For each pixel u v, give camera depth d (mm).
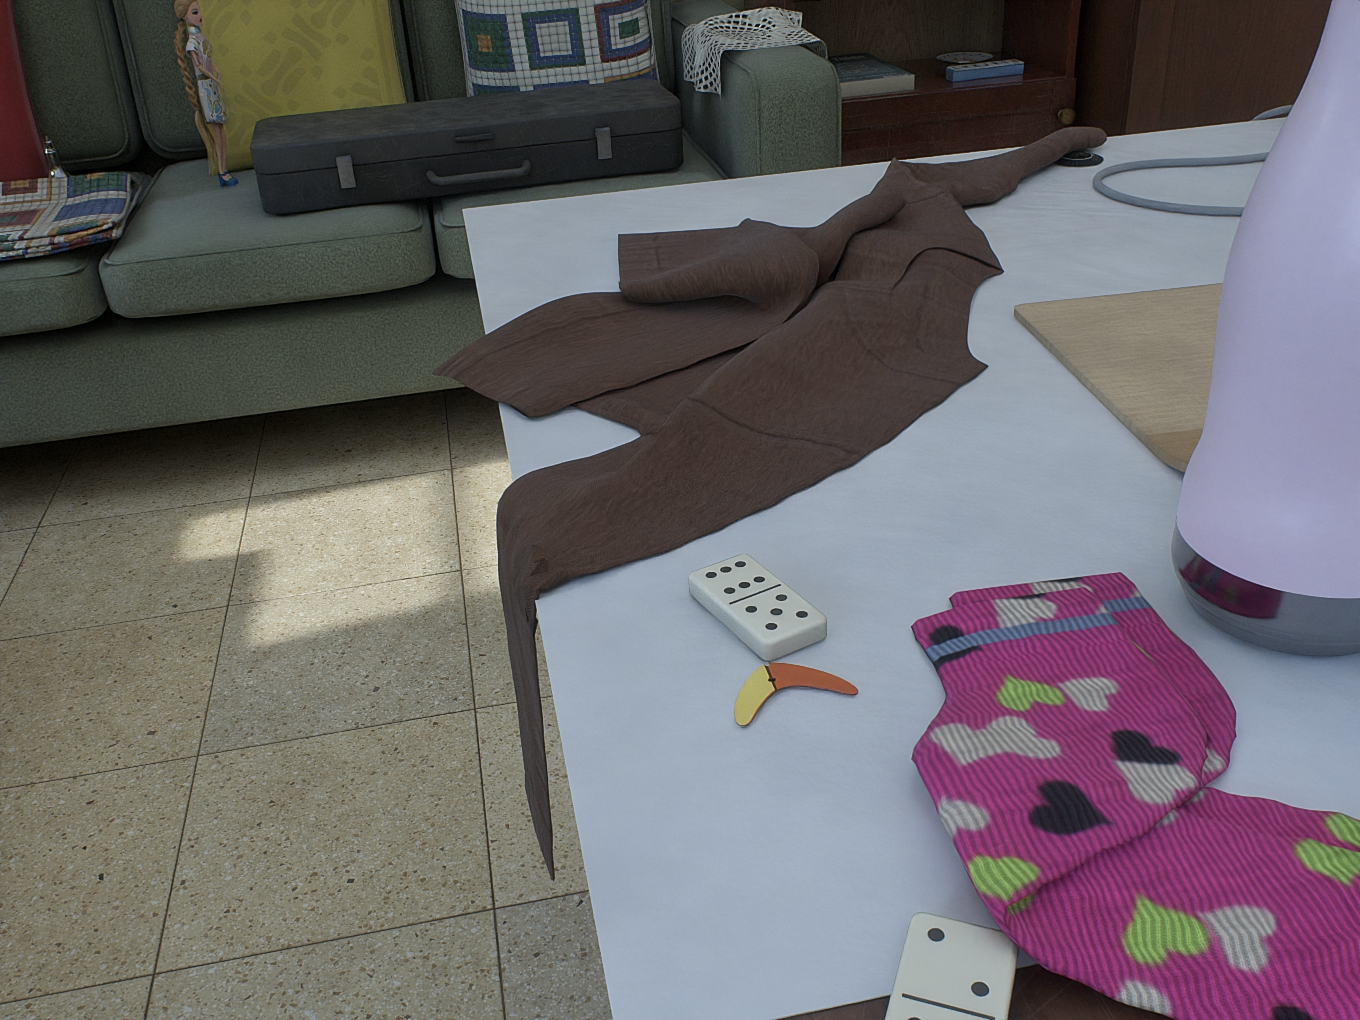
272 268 1893
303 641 1709
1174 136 884
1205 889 286
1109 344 564
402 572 1849
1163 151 852
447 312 2011
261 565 1889
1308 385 326
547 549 433
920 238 660
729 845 316
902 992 265
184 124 2267
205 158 2330
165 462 2211
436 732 1525
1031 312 603
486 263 726
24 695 1638
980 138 2539
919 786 331
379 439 2243
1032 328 589
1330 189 308
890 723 353
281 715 1571
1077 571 414
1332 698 352
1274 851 295
